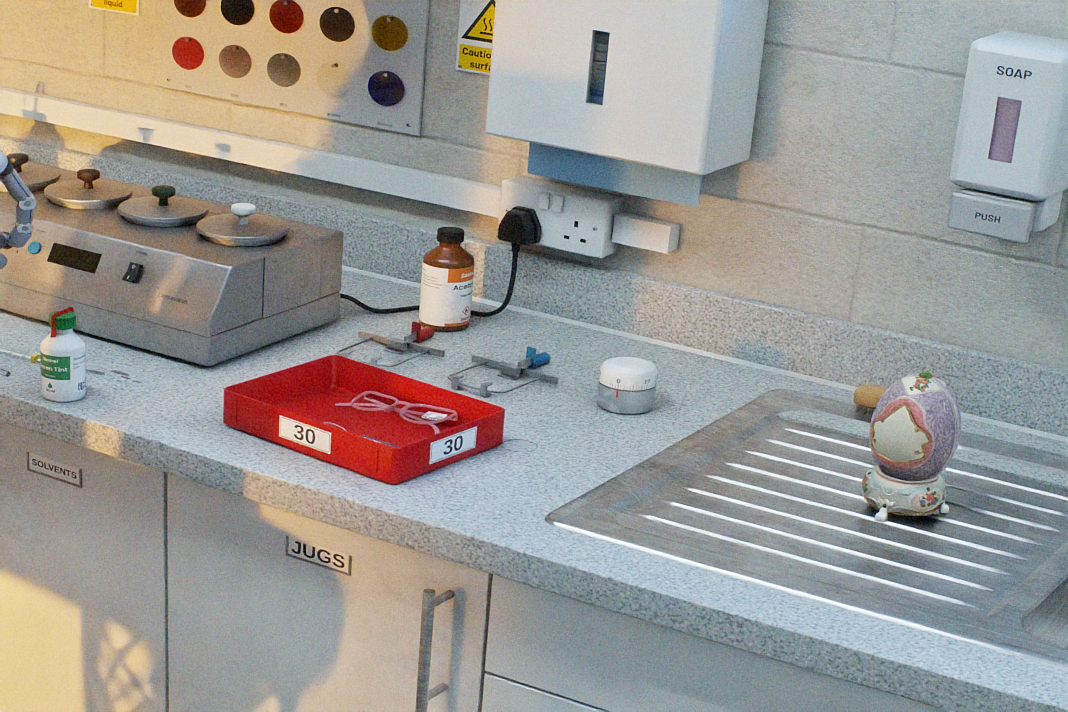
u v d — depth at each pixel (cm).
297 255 246.6
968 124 220.1
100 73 293.8
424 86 266.0
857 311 245.1
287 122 279.3
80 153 299.5
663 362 251.8
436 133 267.4
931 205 235.7
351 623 216.8
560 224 257.2
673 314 256.0
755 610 188.7
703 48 229.7
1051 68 213.2
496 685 209.4
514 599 204.4
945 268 237.4
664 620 192.1
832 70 236.4
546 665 205.1
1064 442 234.0
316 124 276.9
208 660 230.2
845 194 240.8
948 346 239.0
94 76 294.6
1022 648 183.3
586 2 235.3
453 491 210.7
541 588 198.3
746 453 226.2
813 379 248.6
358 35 267.7
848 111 237.1
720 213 250.1
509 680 208.6
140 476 225.8
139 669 236.8
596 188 257.9
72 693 244.7
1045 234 229.8
